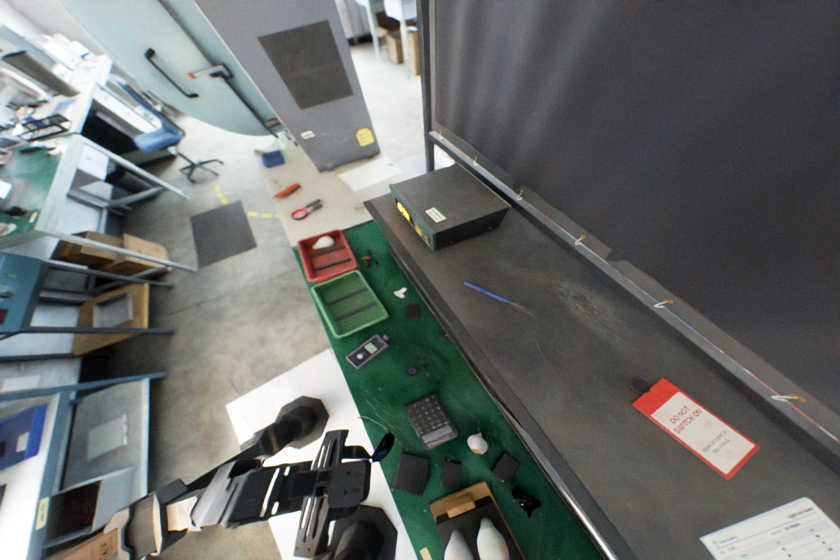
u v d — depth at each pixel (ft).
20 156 4.795
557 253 1.276
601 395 0.934
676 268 0.831
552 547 1.426
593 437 0.872
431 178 1.295
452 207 1.171
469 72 1.138
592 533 1.149
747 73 0.486
